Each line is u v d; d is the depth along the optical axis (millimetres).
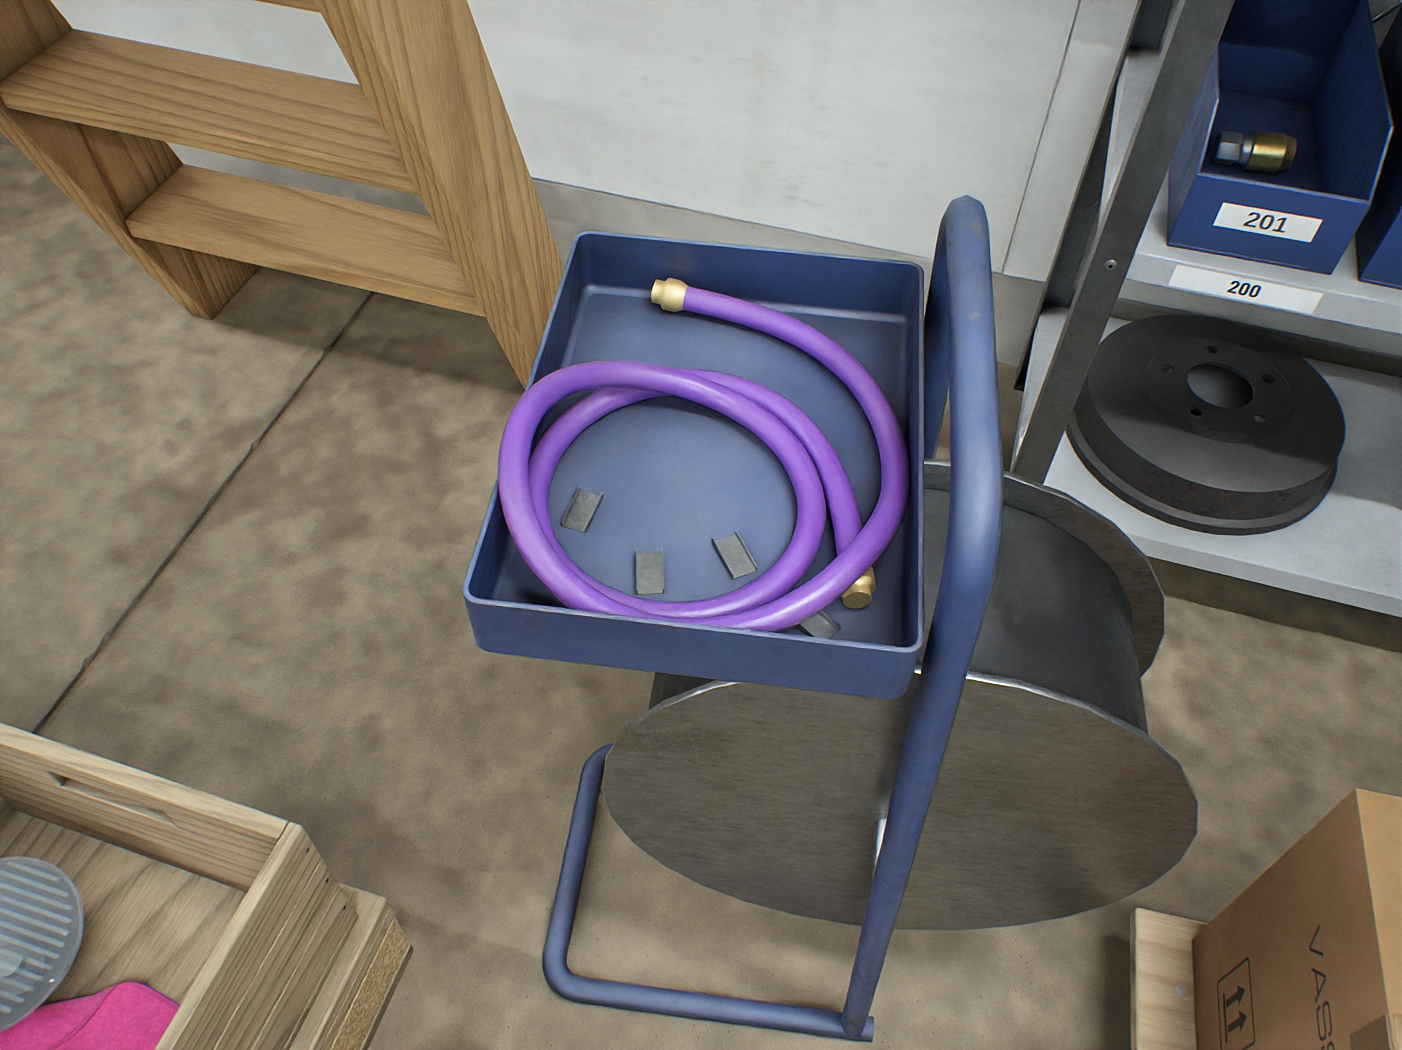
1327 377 1497
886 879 774
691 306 739
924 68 1390
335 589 1409
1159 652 1382
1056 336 1535
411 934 1143
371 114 1231
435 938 1141
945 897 922
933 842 843
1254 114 1189
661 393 694
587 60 1520
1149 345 1418
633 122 1572
